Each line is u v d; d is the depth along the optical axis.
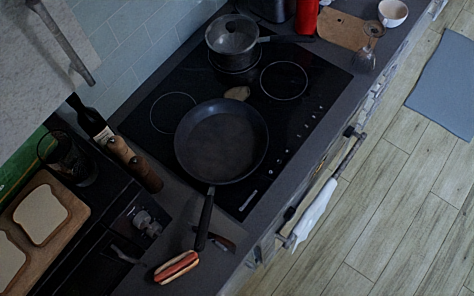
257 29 1.161
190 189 1.059
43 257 0.709
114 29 0.981
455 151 2.038
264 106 1.150
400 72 2.272
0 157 0.523
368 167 2.028
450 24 2.420
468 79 2.223
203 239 0.911
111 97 1.127
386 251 1.839
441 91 2.196
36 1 0.402
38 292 0.702
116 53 1.040
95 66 0.591
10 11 0.417
